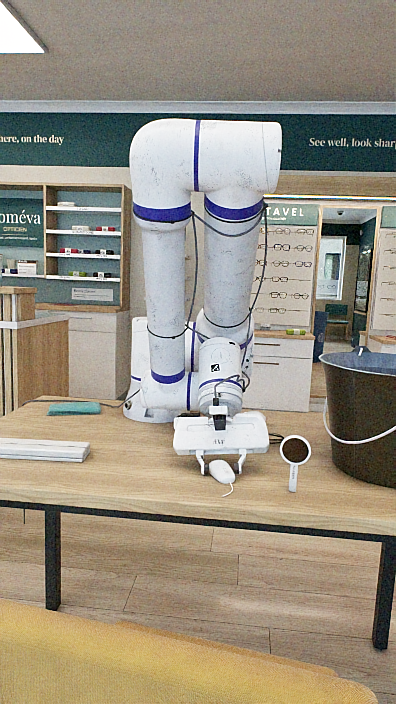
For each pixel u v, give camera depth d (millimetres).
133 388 1293
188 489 857
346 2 2461
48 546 1508
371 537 993
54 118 4086
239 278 995
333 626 1535
